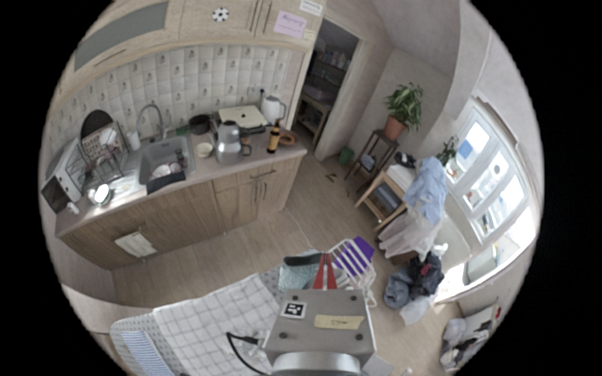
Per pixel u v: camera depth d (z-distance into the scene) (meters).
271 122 1.187
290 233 1.632
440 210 1.082
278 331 0.083
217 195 0.945
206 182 0.813
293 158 1.117
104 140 0.408
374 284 1.371
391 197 1.713
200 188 0.815
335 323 0.087
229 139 0.736
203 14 0.335
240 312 0.417
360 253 0.699
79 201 0.302
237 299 0.449
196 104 0.931
